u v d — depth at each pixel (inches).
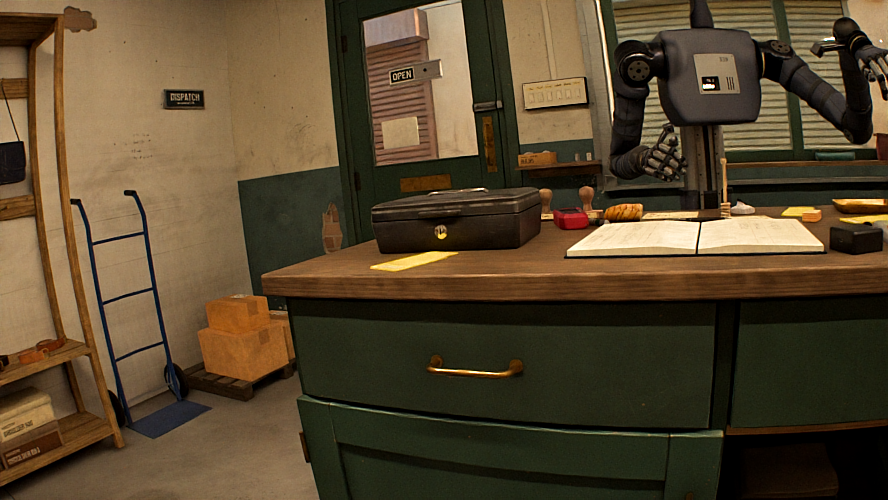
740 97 49.60
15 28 65.06
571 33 91.67
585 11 87.39
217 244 126.16
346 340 30.60
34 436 66.00
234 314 104.20
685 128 58.81
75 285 75.55
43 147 81.97
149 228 107.32
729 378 22.45
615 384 24.28
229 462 76.85
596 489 25.70
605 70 90.45
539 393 26.05
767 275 20.00
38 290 81.11
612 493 25.34
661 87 55.17
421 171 109.76
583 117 93.88
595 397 24.82
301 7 115.35
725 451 37.32
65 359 72.16
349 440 31.87
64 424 79.96
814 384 19.93
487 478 28.41
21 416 64.73
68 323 87.10
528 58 96.06
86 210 92.12
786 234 24.20
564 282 24.07
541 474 26.93
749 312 21.00
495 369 26.86
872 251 19.51
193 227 119.20
